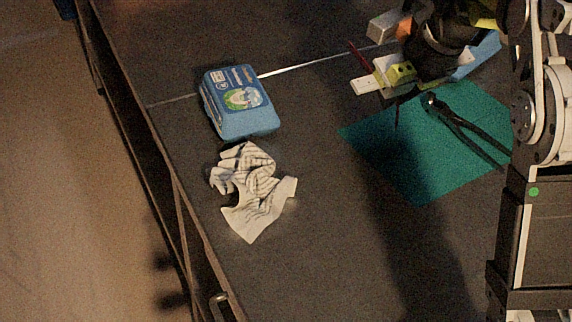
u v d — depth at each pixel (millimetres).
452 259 907
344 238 932
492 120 1126
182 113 1129
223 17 1356
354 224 951
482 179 1022
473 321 836
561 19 465
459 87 1193
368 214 966
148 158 1852
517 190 551
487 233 942
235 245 920
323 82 1198
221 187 943
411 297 861
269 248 917
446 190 1003
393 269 893
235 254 908
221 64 1235
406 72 793
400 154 1060
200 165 1036
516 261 565
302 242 925
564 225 554
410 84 834
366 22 1349
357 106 1149
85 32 2241
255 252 911
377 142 1081
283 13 1371
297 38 1303
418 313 843
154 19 1347
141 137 1916
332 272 888
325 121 1118
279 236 933
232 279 878
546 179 535
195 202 978
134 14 1360
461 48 781
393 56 826
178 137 1084
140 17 1352
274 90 1179
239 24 1337
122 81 2109
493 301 605
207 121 1114
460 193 999
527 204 542
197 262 1458
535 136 504
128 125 1955
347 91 1180
